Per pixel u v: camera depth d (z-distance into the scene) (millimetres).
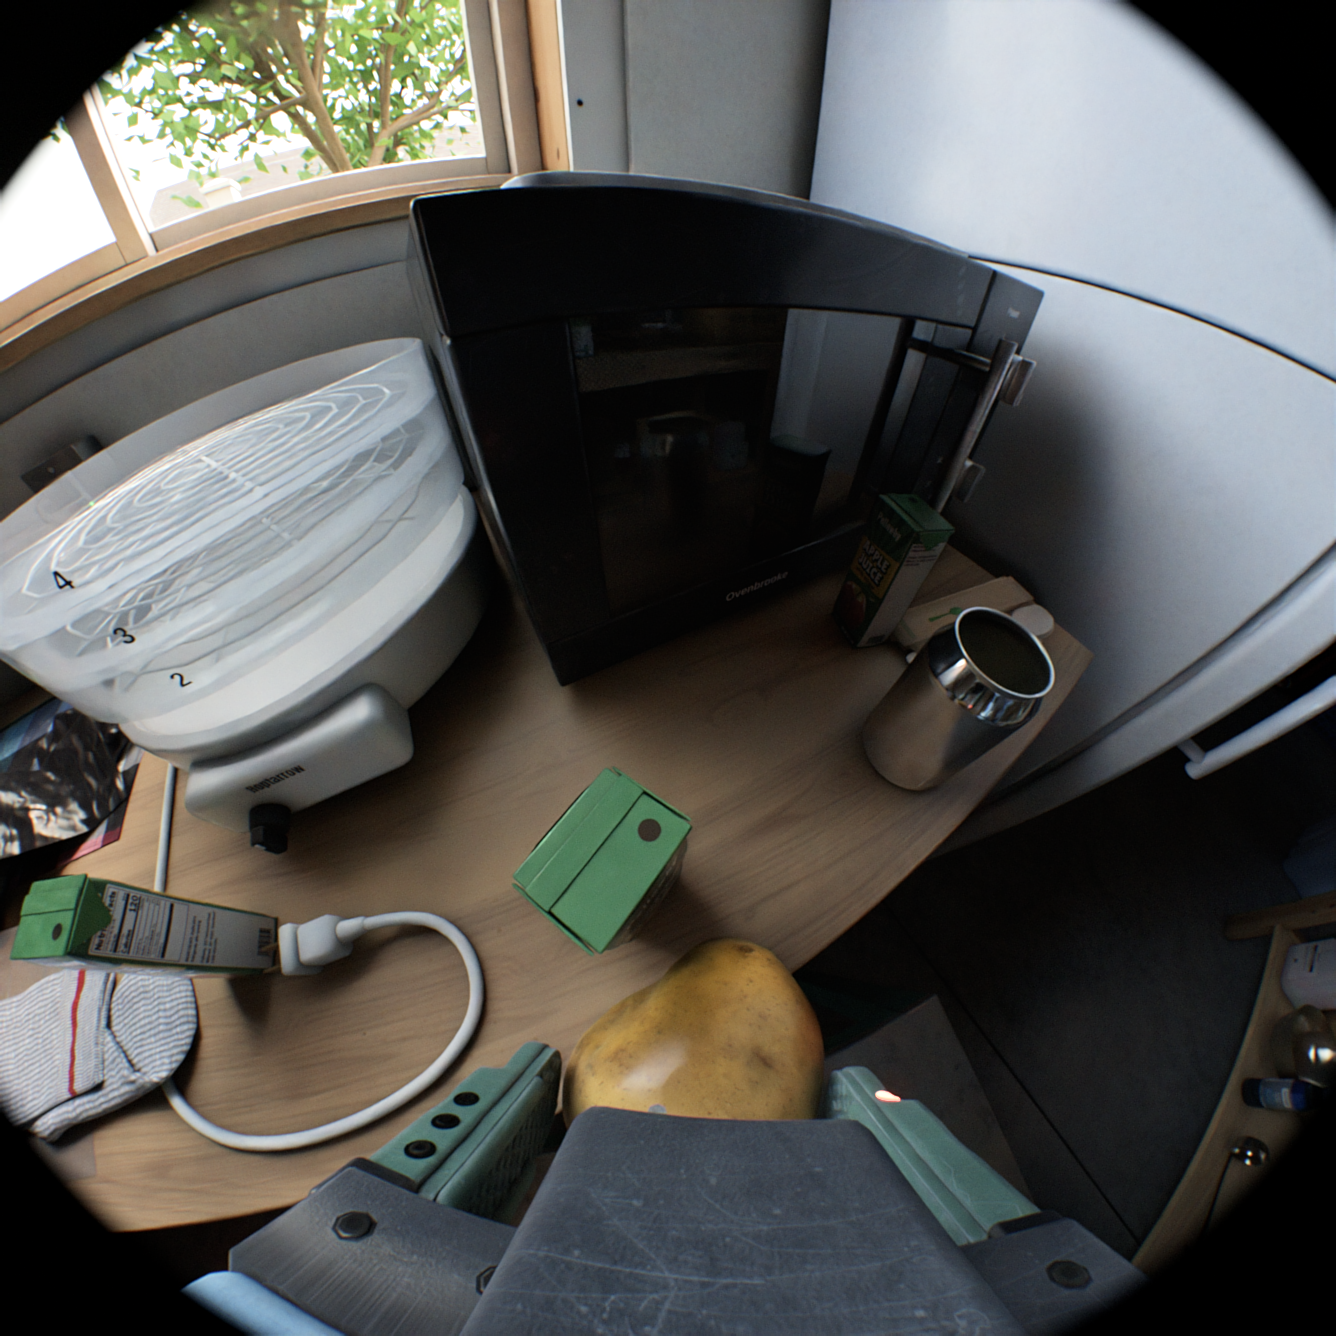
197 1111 97
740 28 218
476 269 94
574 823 112
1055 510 330
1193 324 160
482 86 260
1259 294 112
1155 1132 398
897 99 228
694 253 118
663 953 178
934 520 222
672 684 287
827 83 262
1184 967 632
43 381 164
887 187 299
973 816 575
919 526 217
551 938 182
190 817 206
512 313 109
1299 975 371
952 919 853
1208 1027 509
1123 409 236
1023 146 182
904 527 223
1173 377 191
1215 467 189
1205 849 831
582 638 243
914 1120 53
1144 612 281
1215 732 1115
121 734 227
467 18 195
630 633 264
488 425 132
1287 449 138
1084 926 778
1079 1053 579
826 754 249
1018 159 192
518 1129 55
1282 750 1001
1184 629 250
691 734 261
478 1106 55
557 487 165
